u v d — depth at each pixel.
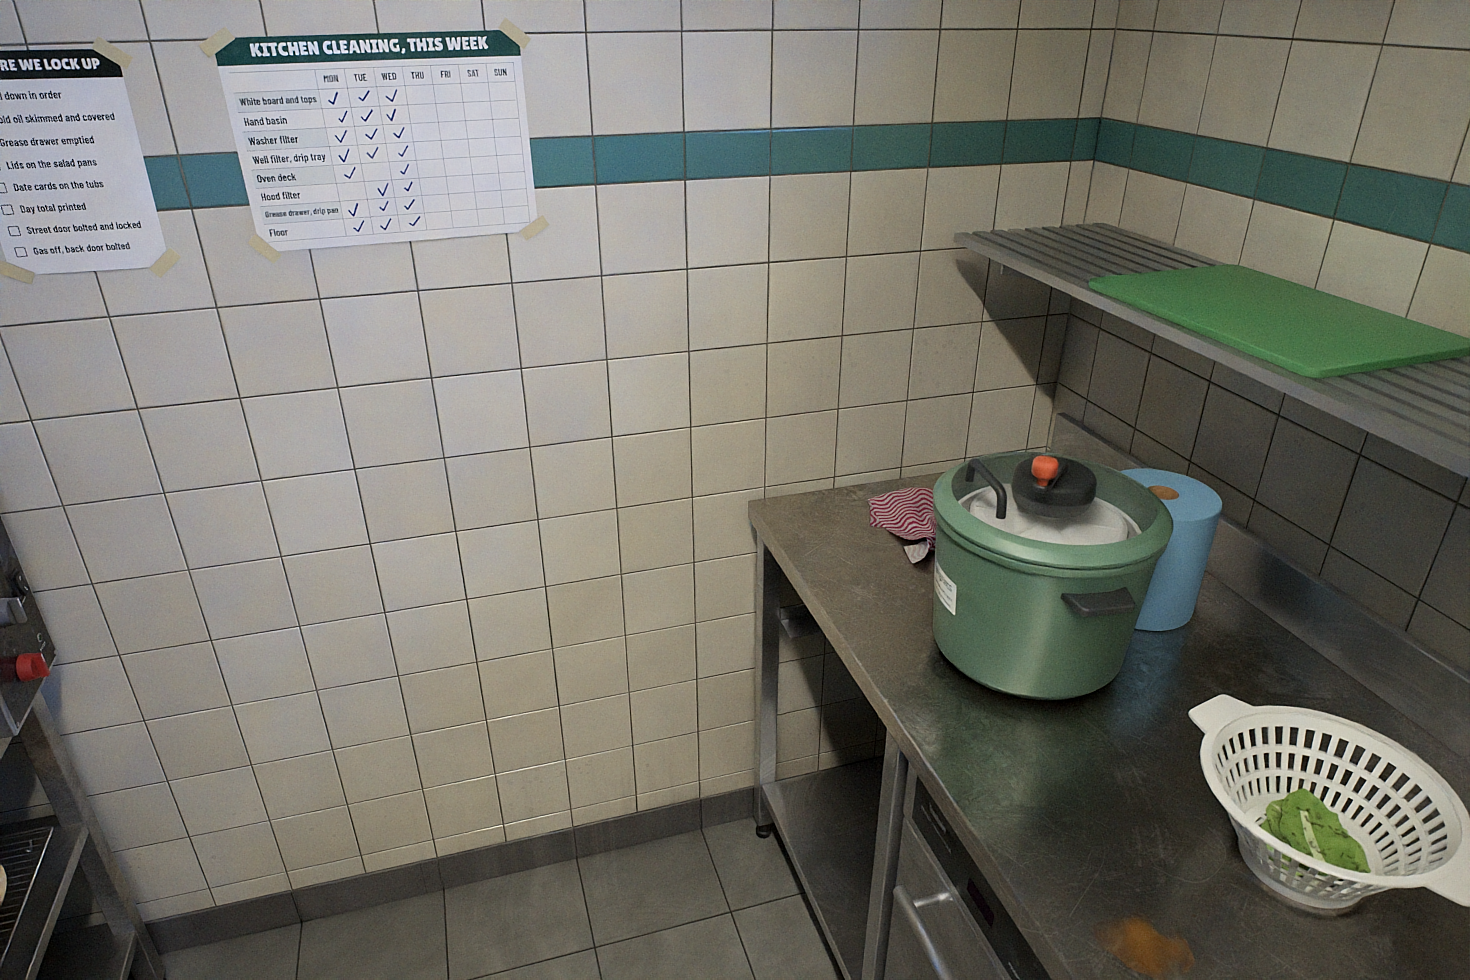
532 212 1.520
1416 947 0.970
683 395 1.748
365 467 1.631
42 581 1.550
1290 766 1.204
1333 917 1.004
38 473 1.474
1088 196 1.826
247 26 1.296
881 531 1.737
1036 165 1.751
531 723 1.983
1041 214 1.801
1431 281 1.195
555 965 1.946
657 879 2.138
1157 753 1.227
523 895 2.098
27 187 1.299
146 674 1.678
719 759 2.191
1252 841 1.003
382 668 1.817
